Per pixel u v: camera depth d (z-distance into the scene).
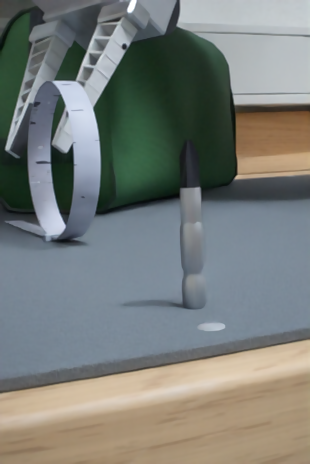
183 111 0.555
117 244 0.337
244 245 0.318
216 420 0.153
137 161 0.492
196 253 0.201
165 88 0.527
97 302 0.216
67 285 0.244
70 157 0.466
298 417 0.162
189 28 0.879
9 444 0.135
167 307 0.206
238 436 0.156
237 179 0.809
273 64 0.931
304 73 0.952
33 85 0.397
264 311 0.196
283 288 0.225
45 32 0.414
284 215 0.429
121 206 0.533
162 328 0.183
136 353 0.162
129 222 0.426
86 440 0.141
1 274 0.269
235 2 0.979
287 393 0.160
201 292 0.202
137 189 0.496
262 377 0.158
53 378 0.153
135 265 0.278
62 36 0.413
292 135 1.007
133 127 0.488
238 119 0.970
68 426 0.140
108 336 0.178
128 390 0.149
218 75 0.631
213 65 0.622
